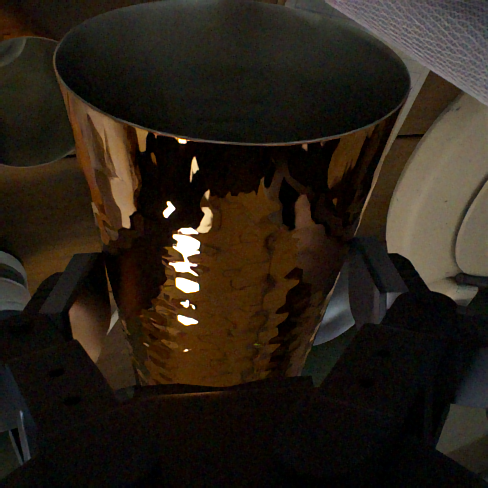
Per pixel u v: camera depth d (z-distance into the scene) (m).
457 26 0.299
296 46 0.177
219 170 0.116
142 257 0.139
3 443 0.659
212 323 0.148
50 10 0.435
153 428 0.097
